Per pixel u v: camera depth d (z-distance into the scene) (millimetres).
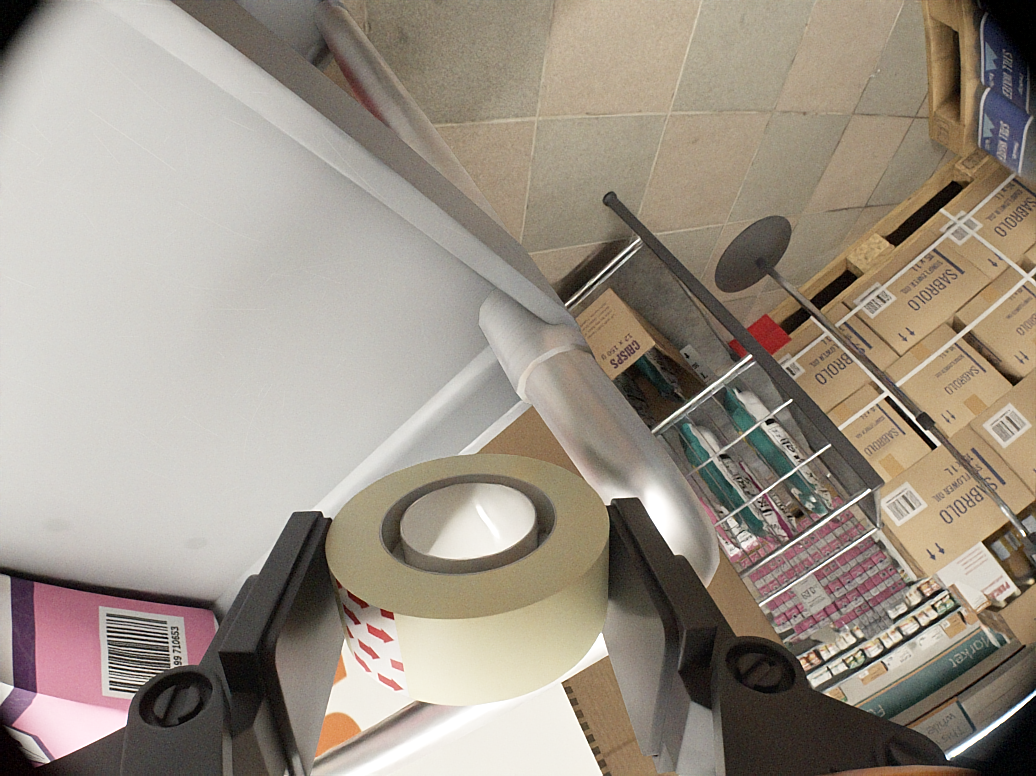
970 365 1543
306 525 97
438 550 118
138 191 97
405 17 816
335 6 347
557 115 1058
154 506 164
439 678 82
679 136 1215
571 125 1087
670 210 1385
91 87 80
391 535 109
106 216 97
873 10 1131
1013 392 1451
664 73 1075
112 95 83
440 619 78
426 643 80
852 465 797
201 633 206
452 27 856
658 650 77
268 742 69
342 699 357
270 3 347
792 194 1533
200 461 158
